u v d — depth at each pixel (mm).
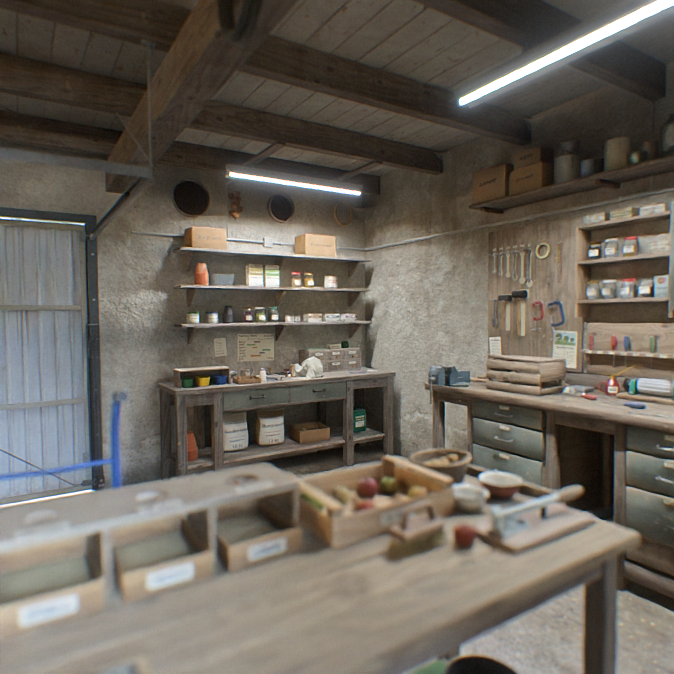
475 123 3240
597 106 3133
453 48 2617
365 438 4679
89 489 3934
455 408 4230
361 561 1153
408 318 4705
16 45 2549
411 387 4697
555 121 3378
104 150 3668
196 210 4305
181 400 3725
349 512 1415
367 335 5265
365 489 1487
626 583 2468
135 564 1108
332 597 1004
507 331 3717
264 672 794
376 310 5121
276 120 3442
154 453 4176
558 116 3358
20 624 893
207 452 4186
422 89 2994
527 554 1175
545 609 2316
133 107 2952
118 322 4000
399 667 928
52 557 1132
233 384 4002
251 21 1425
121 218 3991
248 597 1007
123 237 4002
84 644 866
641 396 2719
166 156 3902
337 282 5089
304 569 1115
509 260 3683
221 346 4457
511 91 3127
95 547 1119
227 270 4469
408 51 2640
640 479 2351
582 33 1951
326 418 5064
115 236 3971
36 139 3440
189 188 4268
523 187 3332
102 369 3947
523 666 1943
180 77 2122
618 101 3024
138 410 4099
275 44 2481
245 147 4117
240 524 1316
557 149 3371
